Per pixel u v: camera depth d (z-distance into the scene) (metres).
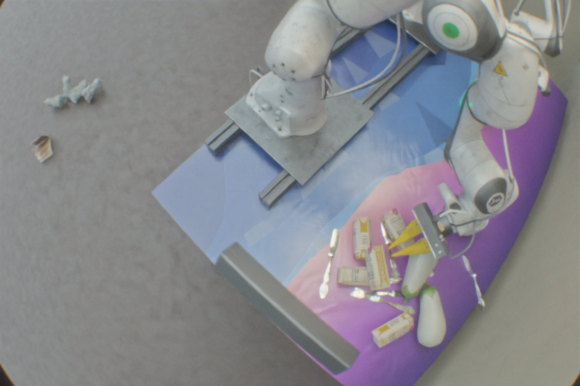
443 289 0.876
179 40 1.998
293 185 0.945
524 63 0.388
